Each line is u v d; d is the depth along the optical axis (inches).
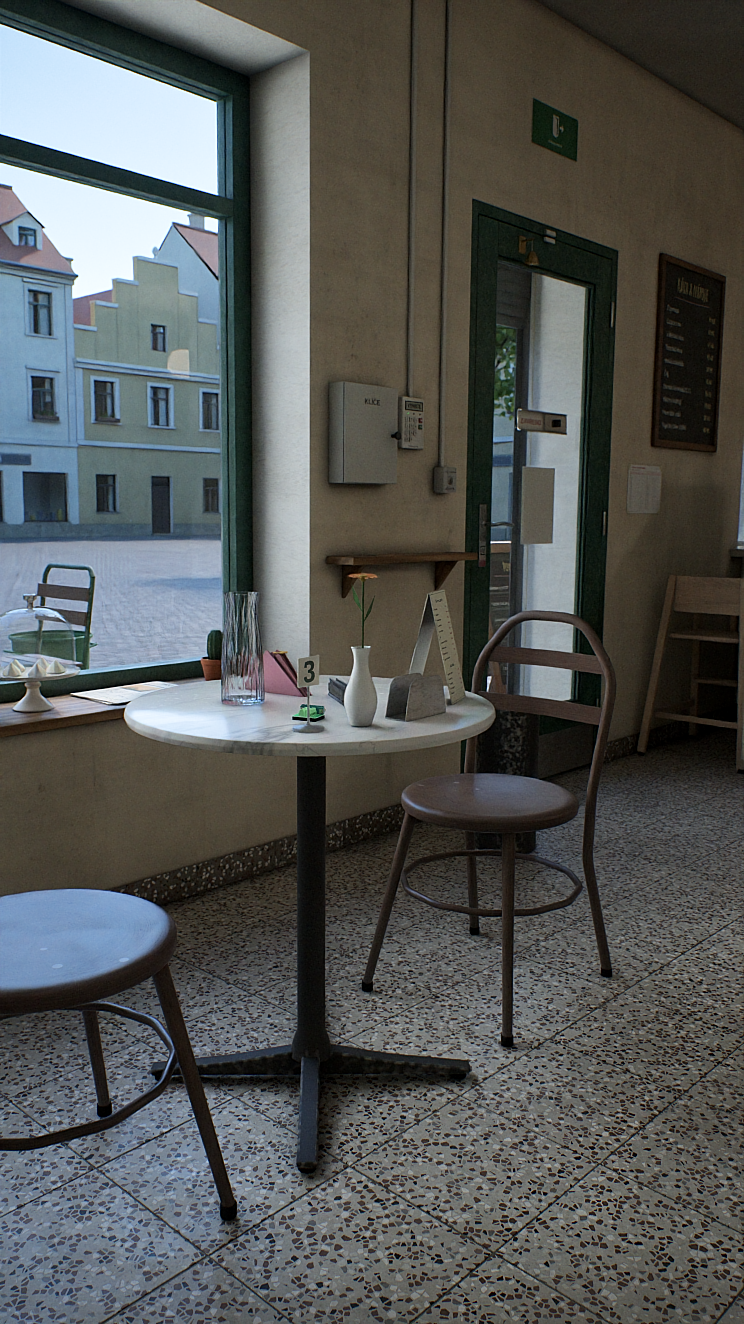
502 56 143.05
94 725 106.73
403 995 94.03
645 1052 84.39
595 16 151.42
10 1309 56.79
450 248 139.23
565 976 98.13
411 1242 62.23
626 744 186.98
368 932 108.05
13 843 101.44
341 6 121.10
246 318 128.52
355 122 124.52
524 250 150.89
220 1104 76.64
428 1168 69.26
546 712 99.09
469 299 143.16
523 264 151.90
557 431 162.08
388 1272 59.76
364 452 127.22
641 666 188.56
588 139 159.88
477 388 146.50
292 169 121.94
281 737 64.72
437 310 138.59
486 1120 74.78
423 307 136.53
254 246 127.63
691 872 126.88
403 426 134.55
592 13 150.51
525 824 86.36
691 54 163.69
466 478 146.74
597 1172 68.97
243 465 130.50
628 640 184.21
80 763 105.98
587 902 116.84
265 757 124.29
